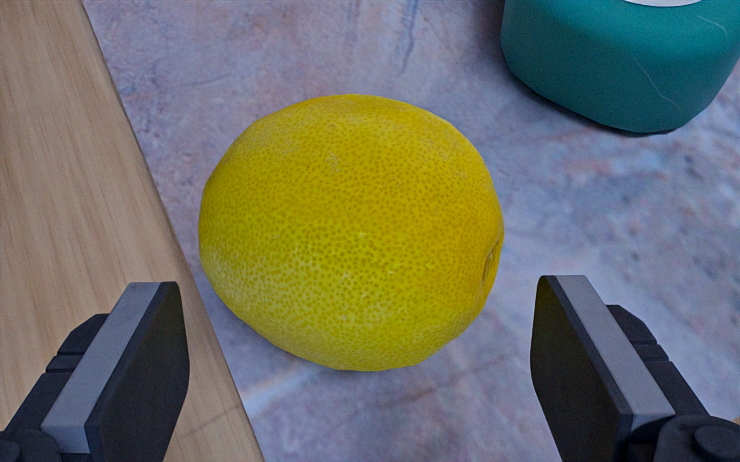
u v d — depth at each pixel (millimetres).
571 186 190
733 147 195
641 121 189
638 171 192
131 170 203
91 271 185
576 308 100
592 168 193
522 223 184
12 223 194
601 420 85
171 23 231
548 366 109
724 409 156
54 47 231
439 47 220
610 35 173
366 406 160
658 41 169
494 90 210
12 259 188
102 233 191
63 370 94
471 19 226
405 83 213
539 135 200
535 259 179
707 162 192
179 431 161
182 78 218
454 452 154
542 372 112
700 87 179
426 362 165
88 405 80
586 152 196
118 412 84
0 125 214
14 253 189
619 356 89
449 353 166
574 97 194
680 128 199
